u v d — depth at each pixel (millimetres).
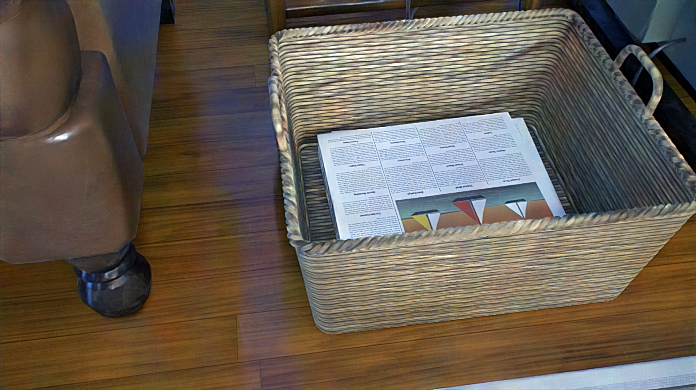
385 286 662
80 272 701
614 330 748
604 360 721
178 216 869
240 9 1229
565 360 721
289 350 730
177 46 1144
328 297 664
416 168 857
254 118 1009
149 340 739
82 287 723
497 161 866
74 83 510
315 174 912
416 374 710
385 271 635
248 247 832
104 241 615
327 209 866
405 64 882
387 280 652
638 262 697
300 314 762
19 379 707
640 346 734
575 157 862
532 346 733
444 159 869
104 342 737
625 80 751
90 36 588
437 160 867
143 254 824
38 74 454
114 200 593
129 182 630
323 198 880
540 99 948
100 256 656
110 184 580
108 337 742
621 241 655
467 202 815
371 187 833
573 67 859
